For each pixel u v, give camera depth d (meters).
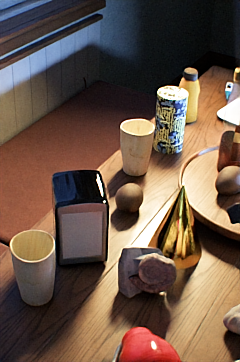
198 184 1.134
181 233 0.956
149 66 2.917
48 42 1.938
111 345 0.828
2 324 0.853
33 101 2.004
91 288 0.929
